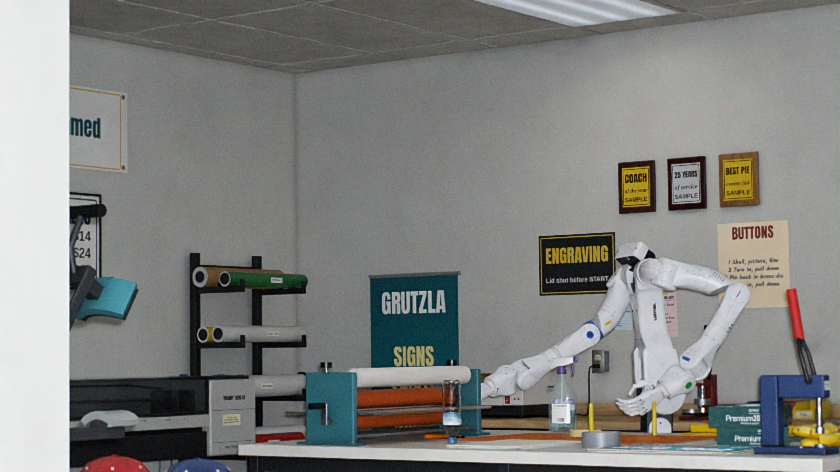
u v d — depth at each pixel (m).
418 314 9.309
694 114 8.591
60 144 3.596
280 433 9.344
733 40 8.489
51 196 3.570
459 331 9.325
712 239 8.506
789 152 8.298
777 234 8.311
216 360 9.419
